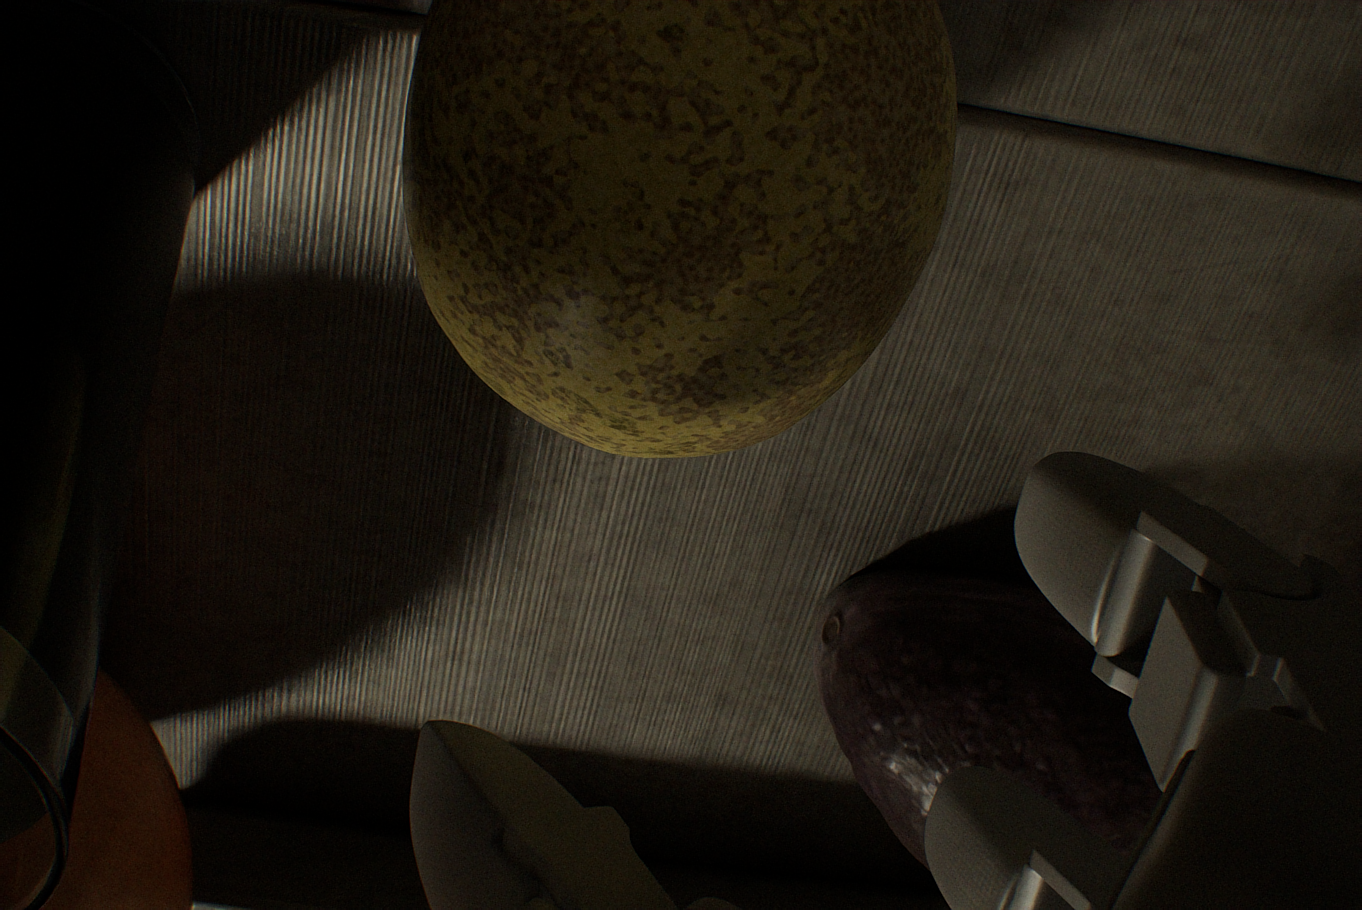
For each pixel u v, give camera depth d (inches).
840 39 9.55
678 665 16.29
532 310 10.13
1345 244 13.13
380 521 15.13
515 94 9.64
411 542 15.29
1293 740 8.64
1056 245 13.19
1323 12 11.84
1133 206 12.95
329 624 15.98
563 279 9.90
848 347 10.55
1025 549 12.07
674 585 15.60
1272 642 9.81
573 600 15.74
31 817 9.86
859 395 14.17
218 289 13.52
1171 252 13.21
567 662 16.28
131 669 16.44
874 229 10.01
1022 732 14.33
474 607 15.81
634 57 9.35
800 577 15.52
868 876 18.46
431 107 10.07
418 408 14.29
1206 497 14.87
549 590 15.66
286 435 14.49
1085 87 12.29
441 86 9.98
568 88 9.47
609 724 16.85
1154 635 10.60
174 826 14.49
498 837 9.14
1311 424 14.32
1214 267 13.30
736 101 9.41
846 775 17.34
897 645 14.79
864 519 15.06
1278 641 9.83
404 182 10.60
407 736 17.01
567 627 15.97
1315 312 13.56
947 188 10.62
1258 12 11.86
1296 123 12.44
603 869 8.86
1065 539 11.62
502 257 10.05
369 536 15.24
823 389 10.78
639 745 17.05
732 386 10.38
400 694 16.60
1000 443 14.49
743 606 15.77
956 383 14.08
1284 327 13.66
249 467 14.73
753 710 16.70
